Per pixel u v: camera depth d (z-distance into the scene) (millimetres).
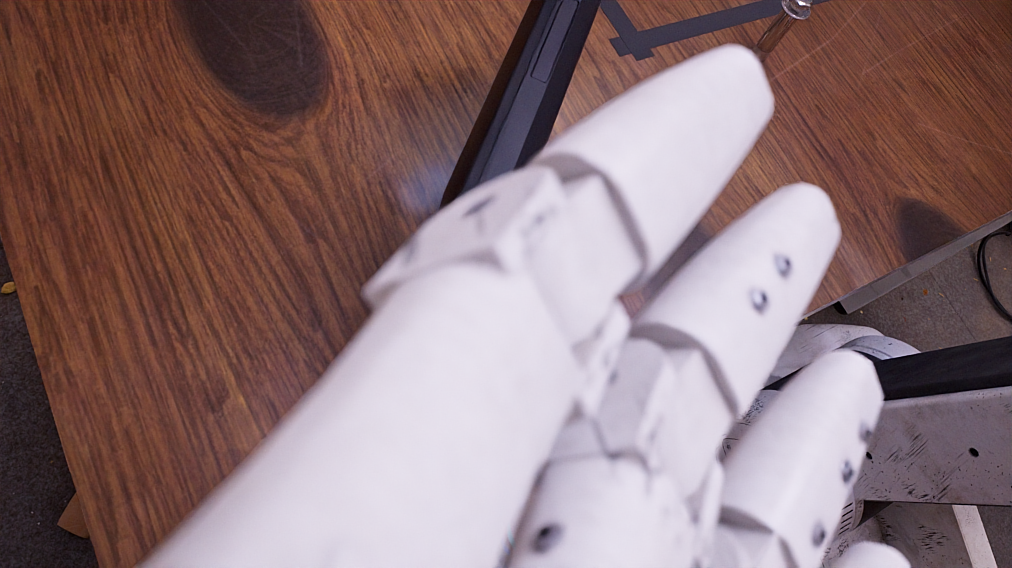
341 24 422
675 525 54
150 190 352
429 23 438
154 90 375
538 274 51
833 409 80
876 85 513
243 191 364
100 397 309
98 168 351
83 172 348
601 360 52
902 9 558
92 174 349
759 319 71
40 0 382
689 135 63
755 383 70
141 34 388
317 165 380
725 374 66
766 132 467
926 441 540
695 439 64
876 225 457
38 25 375
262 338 336
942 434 525
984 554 707
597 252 56
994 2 595
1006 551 1289
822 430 77
